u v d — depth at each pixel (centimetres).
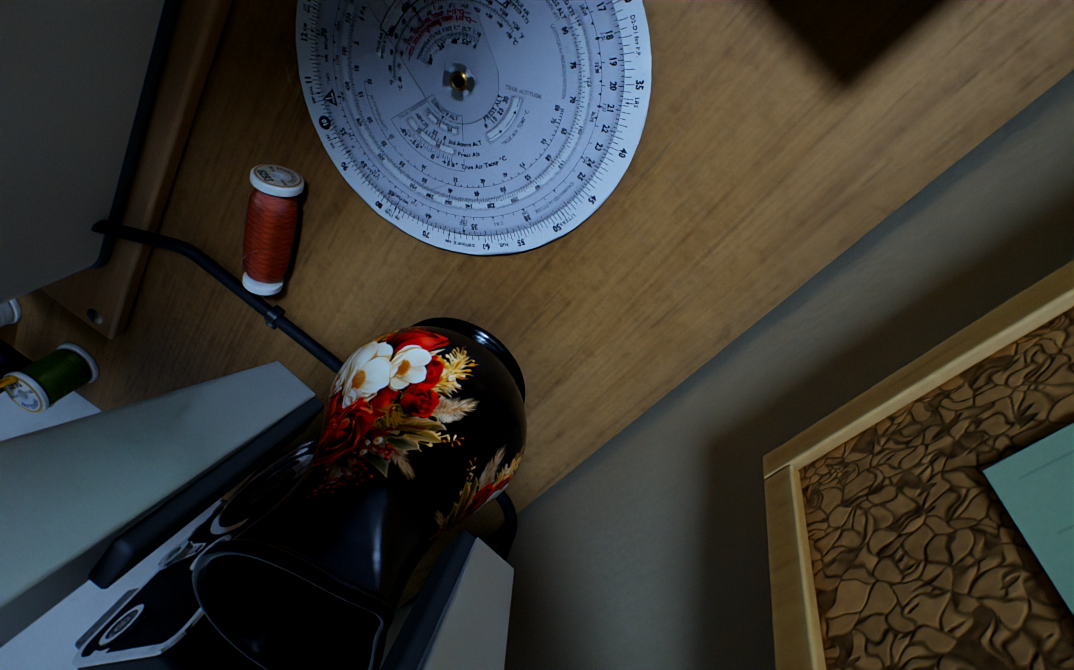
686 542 20.2
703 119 22.6
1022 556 9.8
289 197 28.1
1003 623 9.3
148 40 24.7
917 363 14.4
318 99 26.3
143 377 40.1
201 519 48.7
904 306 18.9
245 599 21.9
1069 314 12.2
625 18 21.4
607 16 21.5
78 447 5.1
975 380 13.0
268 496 33.5
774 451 16.9
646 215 25.1
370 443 23.1
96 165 27.2
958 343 13.7
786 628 12.3
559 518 31.6
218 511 35.6
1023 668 8.7
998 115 20.0
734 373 25.9
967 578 10.3
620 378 29.3
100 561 5.1
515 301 28.9
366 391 24.9
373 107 25.7
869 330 19.6
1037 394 11.5
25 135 22.9
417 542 22.3
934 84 20.0
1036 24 18.6
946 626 10.0
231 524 34.9
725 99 22.1
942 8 19.0
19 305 40.1
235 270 33.1
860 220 22.8
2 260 26.4
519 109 24.0
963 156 22.1
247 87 27.4
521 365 30.7
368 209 28.8
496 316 29.6
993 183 19.4
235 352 36.3
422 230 28.1
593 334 28.6
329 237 30.2
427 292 30.1
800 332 23.5
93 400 43.0
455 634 6.5
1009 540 10.1
